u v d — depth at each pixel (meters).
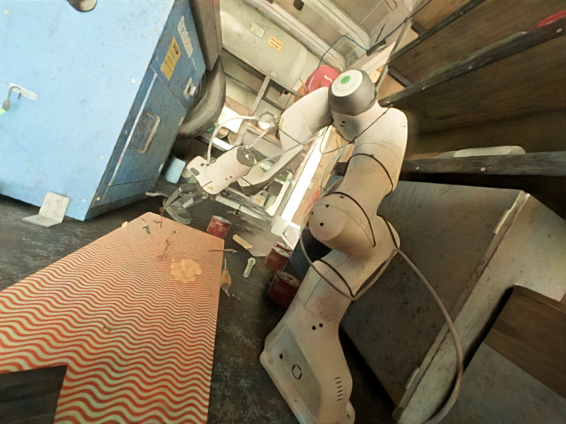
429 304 0.454
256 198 2.057
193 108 1.104
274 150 1.872
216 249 0.848
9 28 0.469
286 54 1.718
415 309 0.475
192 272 0.548
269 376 0.402
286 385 0.389
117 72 0.524
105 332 0.338
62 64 0.499
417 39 0.924
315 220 0.391
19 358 0.263
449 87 0.693
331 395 0.358
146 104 0.603
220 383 0.346
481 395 0.401
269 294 0.670
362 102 0.453
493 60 0.555
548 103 0.596
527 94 0.598
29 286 0.354
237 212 1.670
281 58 1.724
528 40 0.497
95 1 0.488
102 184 0.576
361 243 0.389
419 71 1.037
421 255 0.513
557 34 0.449
